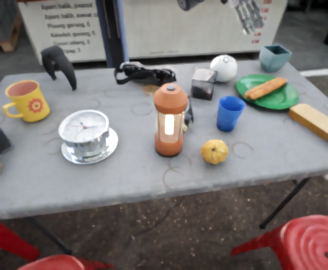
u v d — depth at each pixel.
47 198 0.487
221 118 0.619
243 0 0.793
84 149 0.534
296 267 0.652
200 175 0.541
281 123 0.686
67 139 0.516
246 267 1.041
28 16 1.833
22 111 0.624
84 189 0.506
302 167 0.566
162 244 1.107
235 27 2.242
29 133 0.627
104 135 0.548
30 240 1.100
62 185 0.511
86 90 0.785
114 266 1.028
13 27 2.787
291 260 0.668
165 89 0.456
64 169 0.543
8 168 0.540
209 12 2.087
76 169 0.544
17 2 1.741
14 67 2.315
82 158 0.559
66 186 0.510
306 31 3.324
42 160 0.561
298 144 0.624
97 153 0.560
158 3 1.951
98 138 0.532
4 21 2.522
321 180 1.402
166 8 1.994
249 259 1.066
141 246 1.098
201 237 1.136
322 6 4.477
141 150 0.593
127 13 1.966
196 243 1.114
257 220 1.207
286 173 0.554
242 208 1.255
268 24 2.280
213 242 1.120
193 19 2.109
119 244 1.102
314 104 0.763
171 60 2.505
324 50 2.846
